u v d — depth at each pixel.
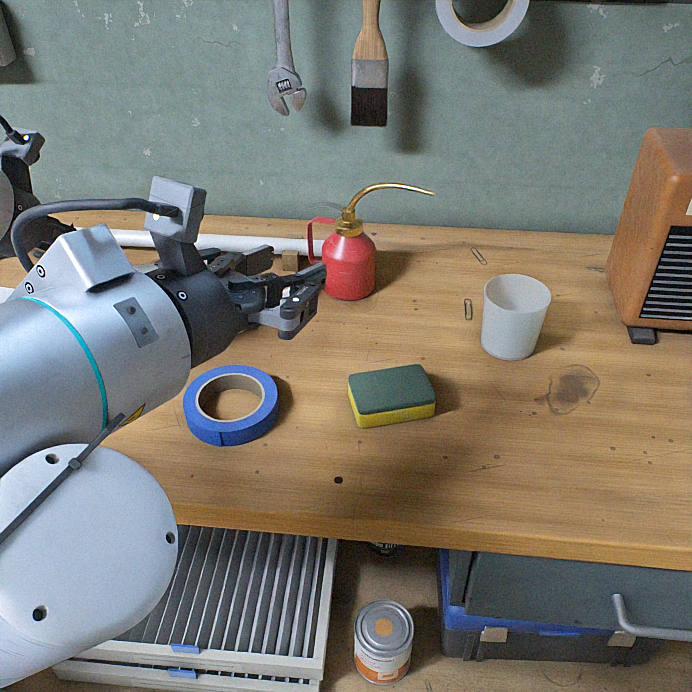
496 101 1.000
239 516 0.723
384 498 0.724
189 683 1.219
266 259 0.606
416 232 1.128
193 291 0.460
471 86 0.990
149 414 0.820
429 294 0.998
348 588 1.402
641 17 0.906
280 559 1.371
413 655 1.296
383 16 0.941
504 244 1.098
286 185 1.129
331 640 1.320
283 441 0.786
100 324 0.388
